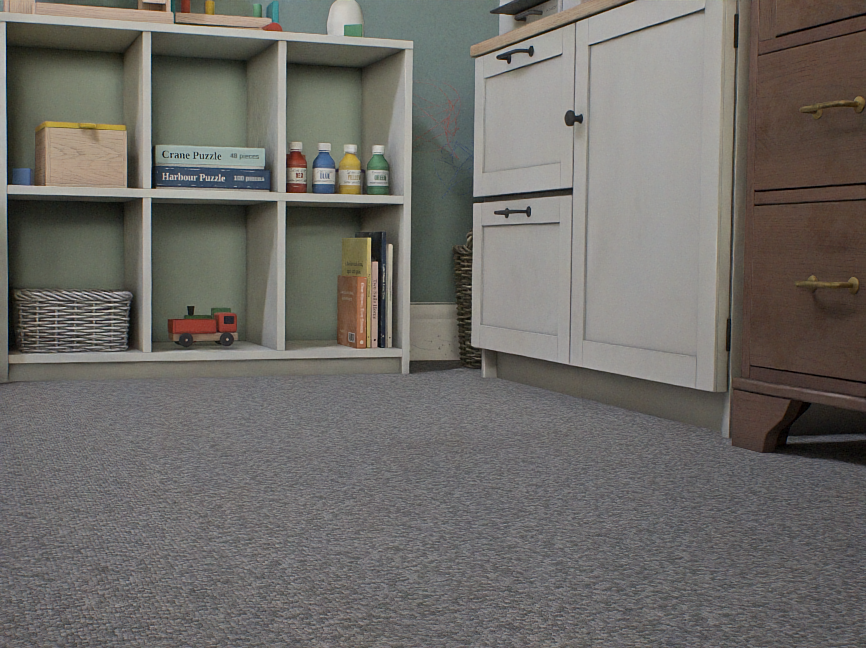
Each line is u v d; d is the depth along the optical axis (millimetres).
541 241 2581
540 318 2589
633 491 1542
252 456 1771
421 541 1263
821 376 1744
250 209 3142
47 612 1002
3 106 2668
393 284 3052
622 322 2272
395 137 3028
